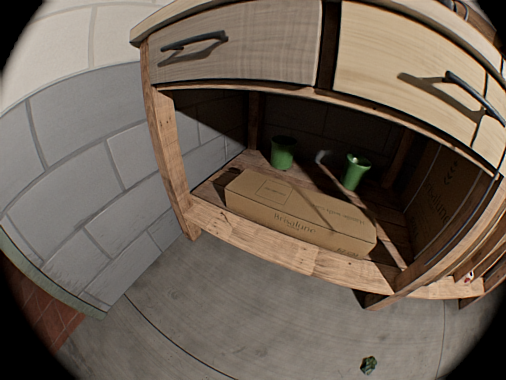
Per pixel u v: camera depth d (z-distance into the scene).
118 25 0.203
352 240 0.443
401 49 0.113
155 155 0.488
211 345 0.353
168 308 0.445
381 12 0.097
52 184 0.185
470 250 0.171
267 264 0.677
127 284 0.453
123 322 0.319
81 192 0.279
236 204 0.619
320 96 0.216
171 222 0.682
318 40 0.163
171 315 0.423
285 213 0.522
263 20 0.169
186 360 0.277
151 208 0.556
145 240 0.547
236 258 0.693
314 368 0.274
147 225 0.549
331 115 0.866
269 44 0.187
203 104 0.666
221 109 0.793
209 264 0.652
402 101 0.148
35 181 0.131
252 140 1.097
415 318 0.322
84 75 0.197
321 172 0.942
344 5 0.115
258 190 0.605
